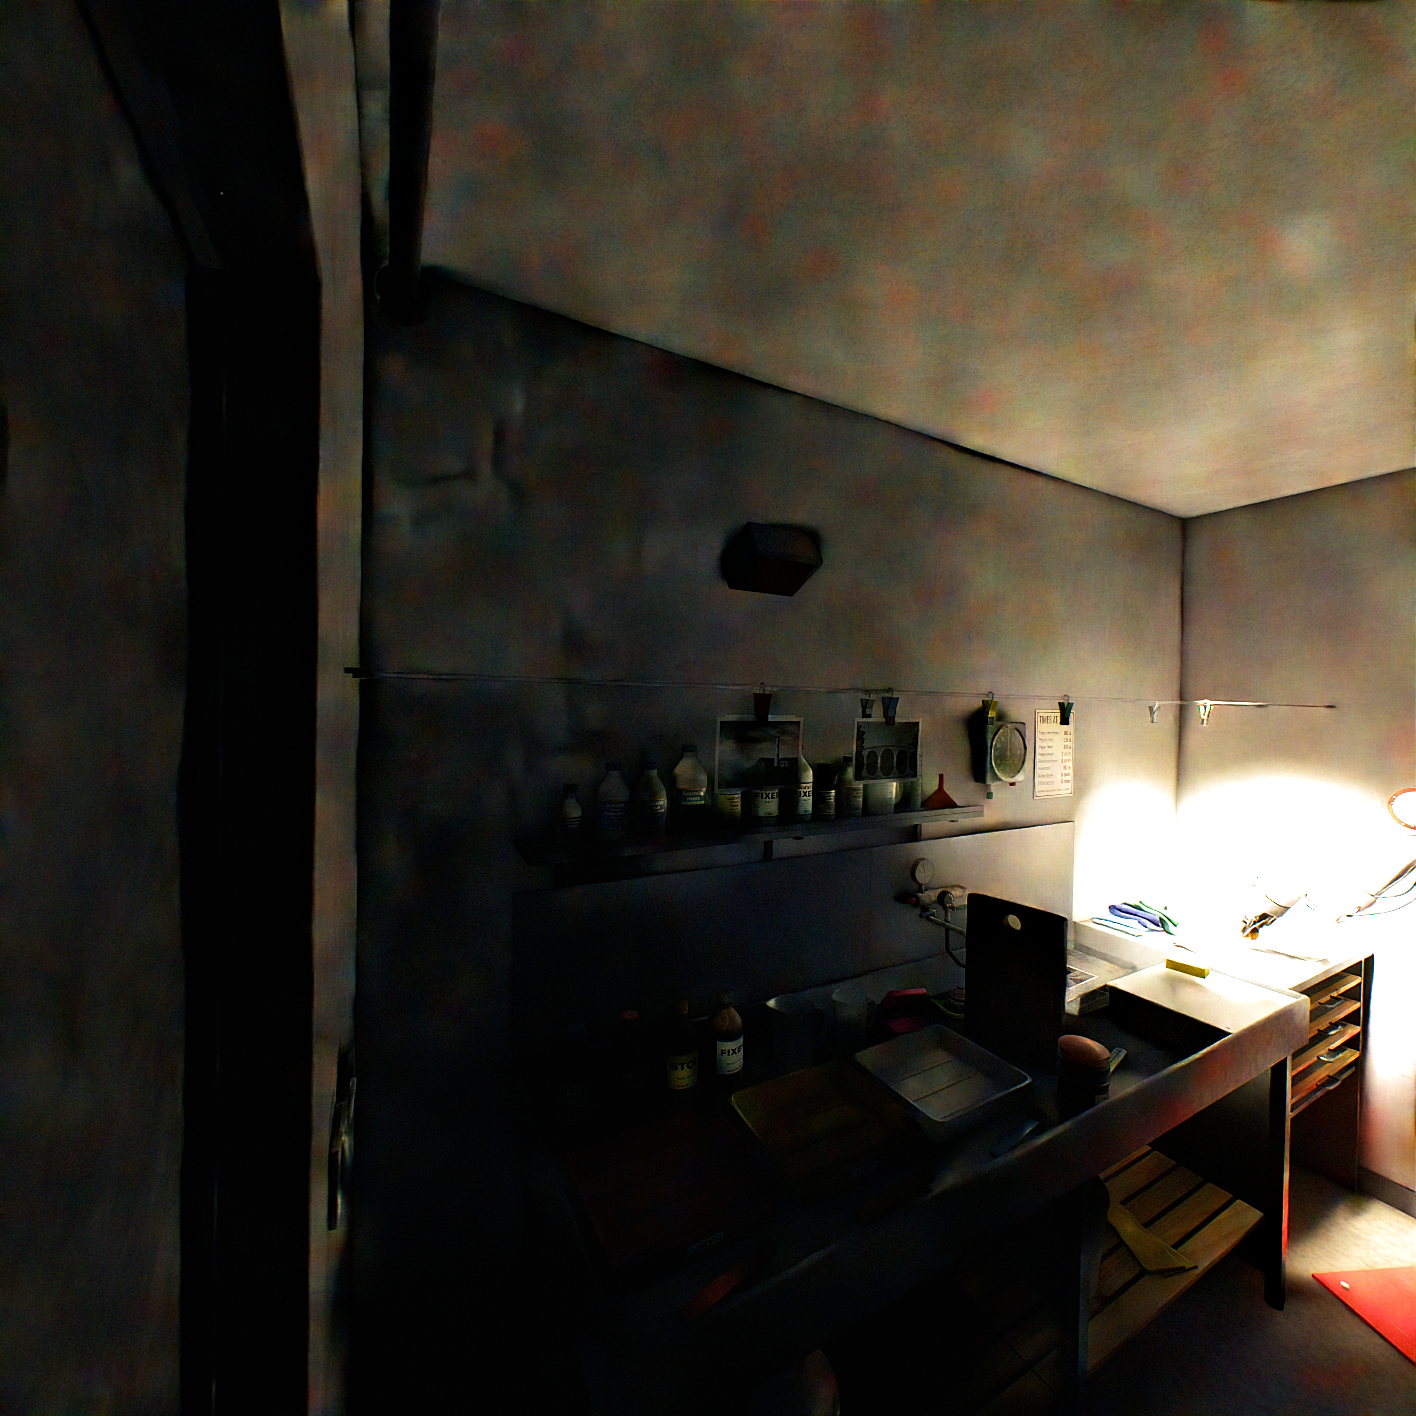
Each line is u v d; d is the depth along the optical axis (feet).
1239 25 2.484
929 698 6.345
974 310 4.289
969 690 6.641
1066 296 4.127
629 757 4.753
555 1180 3.295
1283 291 4.039
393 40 1.140
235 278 1.401
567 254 3.825
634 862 4.789
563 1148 4.058
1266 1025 5.159
